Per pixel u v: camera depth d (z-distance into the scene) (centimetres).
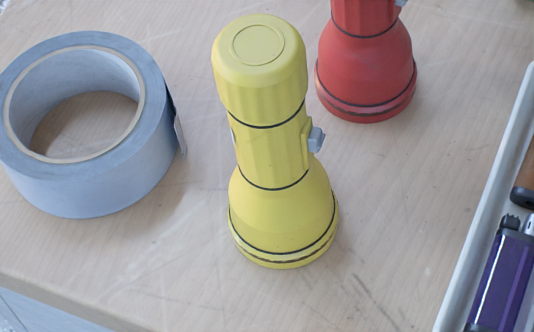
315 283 58.9
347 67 60.7
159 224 61.7
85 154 64.7
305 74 47.6
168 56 68.2
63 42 63.9
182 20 69.7
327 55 61.4
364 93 61.9
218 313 58.4
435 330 54.6
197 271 59.9
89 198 60.3
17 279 60.9
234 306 58.6
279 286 59.0
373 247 59.8
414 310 57.6
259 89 46.0
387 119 64.2
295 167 53.1
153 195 62.8
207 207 62.1
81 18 70.6
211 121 65.3
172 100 61.9
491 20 67.7
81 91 67.0
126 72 63.7
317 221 57.0
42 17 70.9
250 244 58.5
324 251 59.7
